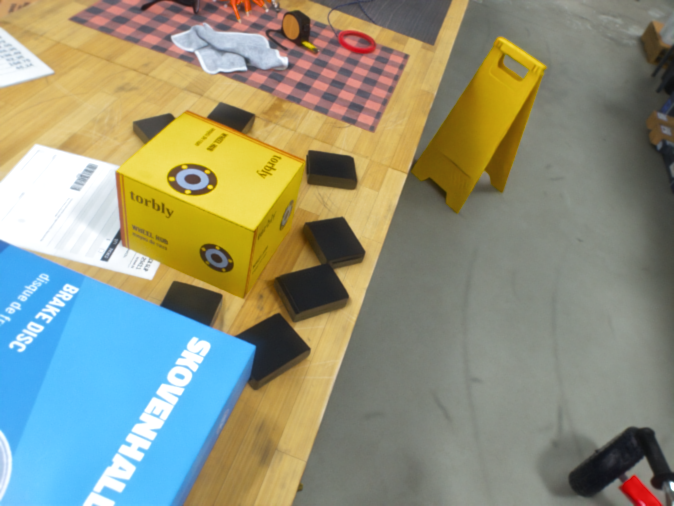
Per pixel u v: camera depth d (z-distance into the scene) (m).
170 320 0.584
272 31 1.357
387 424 1.597
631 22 4.676
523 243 2.308
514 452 1.630
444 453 1.577
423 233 2.208
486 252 2.216
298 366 0.733
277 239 0.844
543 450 1.657
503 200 2.485
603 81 3.670
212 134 0.794
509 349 1.896
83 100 1.010
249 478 0.622
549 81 3.467
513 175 2.643
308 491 1.418
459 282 2.064
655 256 2.460
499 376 1.808
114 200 0.860
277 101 1.154
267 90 1.172
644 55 4.198
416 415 1.639
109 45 1.153
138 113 1.021
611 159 2.969
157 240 0.763
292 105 1.157
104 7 1.253
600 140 3.088
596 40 4.178
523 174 2.669
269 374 0.687
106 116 0.994
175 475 0.480
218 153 0.769
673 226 2.662
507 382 1.799
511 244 2.286
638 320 2.147
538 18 4.209
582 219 2.524
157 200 0.708
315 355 0.751
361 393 1.646
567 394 1.822
